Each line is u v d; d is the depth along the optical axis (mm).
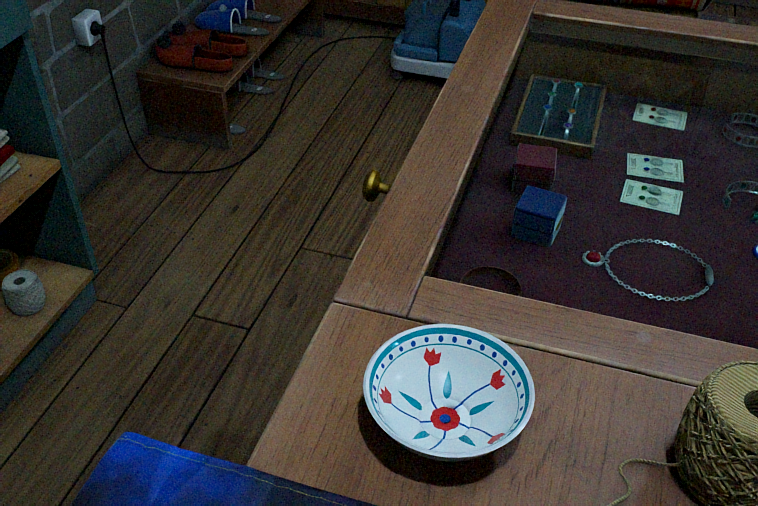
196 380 1807
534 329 665
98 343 1892
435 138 882
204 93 2395
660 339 658
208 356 1861
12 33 1483
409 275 714
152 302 1993
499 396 587
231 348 1881
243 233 2199
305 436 582
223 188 2354
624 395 614
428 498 545
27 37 1549
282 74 2874
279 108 2697
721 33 1085
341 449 574
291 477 556
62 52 2085
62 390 1790
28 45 1556
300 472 559
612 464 567
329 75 2872
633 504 543
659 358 642
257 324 1940
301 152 2500
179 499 539
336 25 3178
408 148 2523
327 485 552
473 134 889
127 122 2440
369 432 585
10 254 1899
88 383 1797
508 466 565
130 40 2364
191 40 2498
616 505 542
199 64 2417
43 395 1770
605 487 553
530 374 629
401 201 795
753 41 1068
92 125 2272
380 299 690
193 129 2498
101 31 2115
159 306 1983
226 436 1693
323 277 2068
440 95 953
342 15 3146
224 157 2475
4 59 1588
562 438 583
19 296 1768
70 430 1700
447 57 2726
